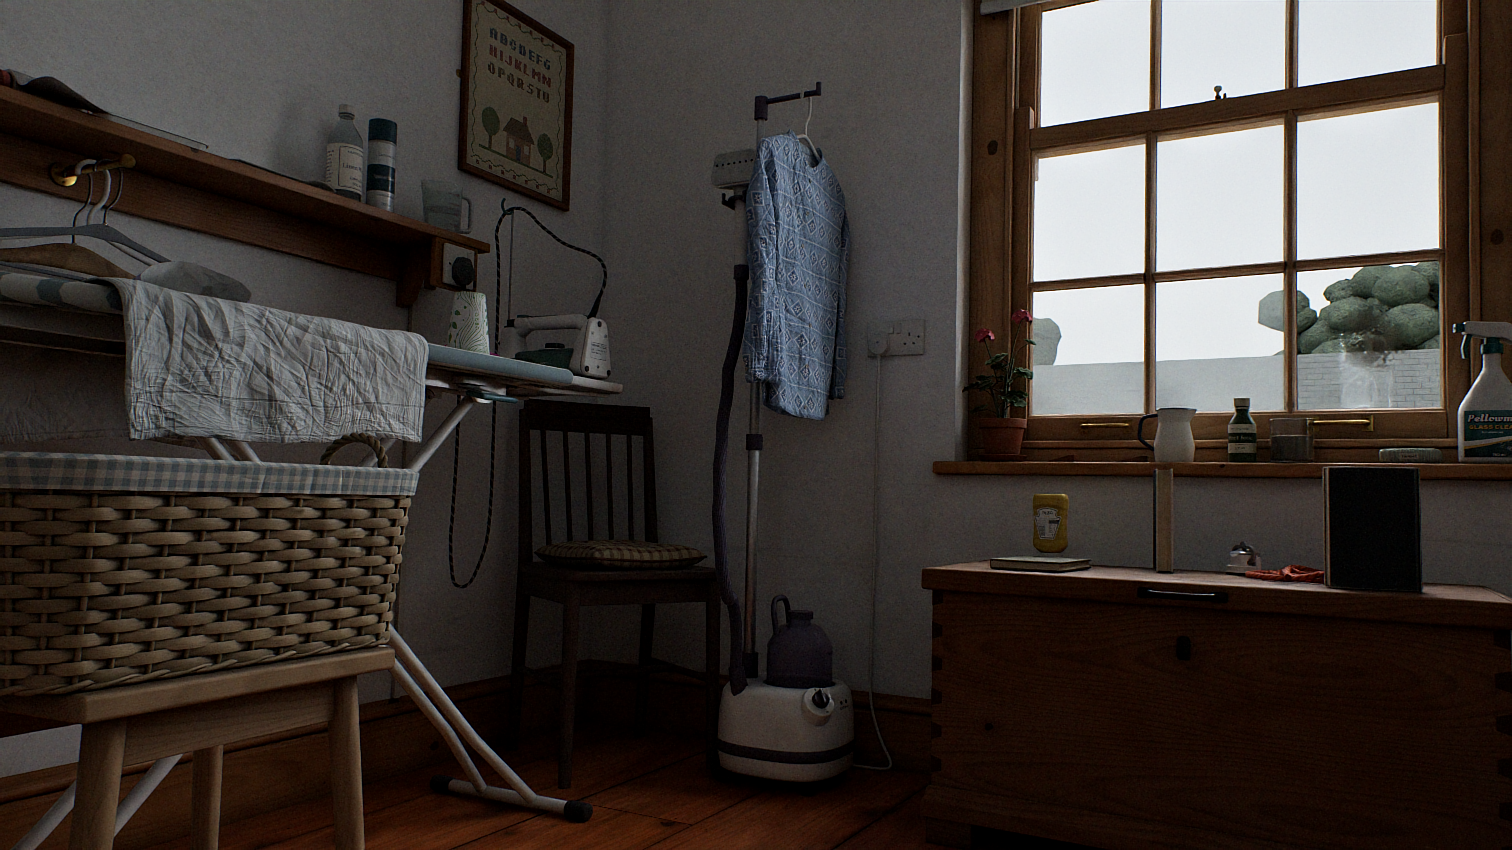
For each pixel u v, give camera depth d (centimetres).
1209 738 173.4
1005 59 257.4
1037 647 187.4
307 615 112.7
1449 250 212.5
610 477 271.5
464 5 254.0
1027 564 195.5
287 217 208.7
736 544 273.6
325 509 113.1
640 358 292.2
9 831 165.2
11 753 167.4
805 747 221.1
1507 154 208.0
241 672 103.9
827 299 250.9
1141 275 240.2
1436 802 158.5
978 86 260.2
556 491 282.6
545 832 194.7
